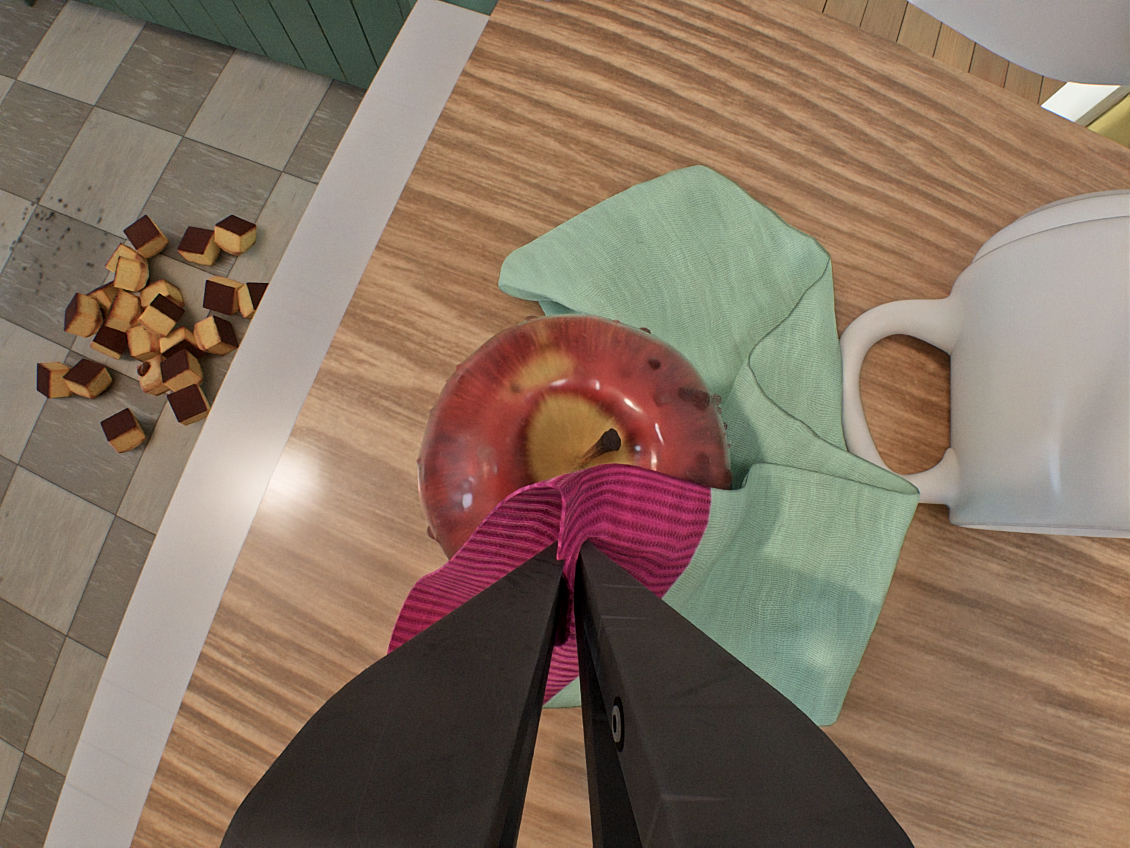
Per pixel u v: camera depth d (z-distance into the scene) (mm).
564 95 216
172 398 982
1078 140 222
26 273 1068
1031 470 142
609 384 132
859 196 214
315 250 208
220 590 189
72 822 176
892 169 216
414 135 215
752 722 61
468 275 205
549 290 180
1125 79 223
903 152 217
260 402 199
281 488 192
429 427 141
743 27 223
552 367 131
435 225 207
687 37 222
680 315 195
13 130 1113
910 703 188
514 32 220
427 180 209
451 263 205
